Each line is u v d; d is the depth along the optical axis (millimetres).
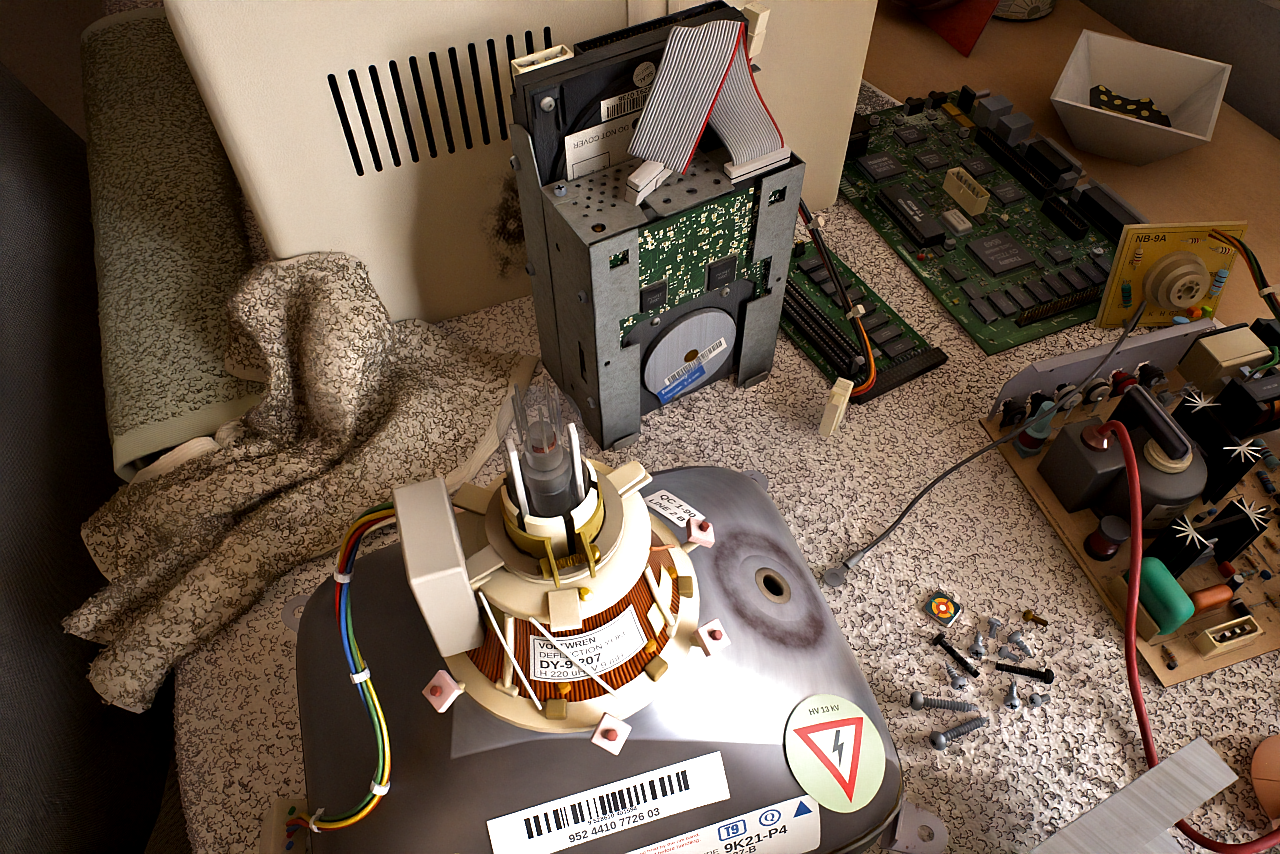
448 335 491
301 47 364
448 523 227
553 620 223
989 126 606
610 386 415
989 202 562
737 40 333
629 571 234
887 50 685
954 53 682
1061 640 387
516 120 361
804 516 426
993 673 379
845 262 535
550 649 239
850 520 425
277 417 440
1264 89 629
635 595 243
